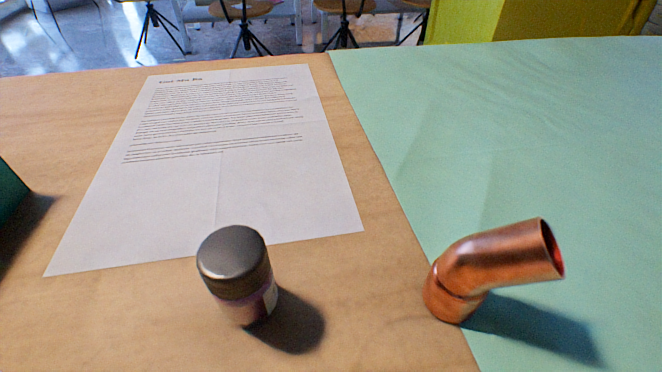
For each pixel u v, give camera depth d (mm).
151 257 163
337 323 139
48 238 171
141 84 307
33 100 283
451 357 129
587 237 174
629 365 126
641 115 272
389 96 289
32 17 3397
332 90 299
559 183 206
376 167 217
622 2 1059
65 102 281
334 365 127
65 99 285
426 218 183
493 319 140
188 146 232
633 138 243
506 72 331
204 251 116
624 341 133
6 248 166
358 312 143
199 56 2557
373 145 233
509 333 135
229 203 191
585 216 185
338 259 163
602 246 169
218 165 217
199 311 142
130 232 174
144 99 284
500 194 198
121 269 158
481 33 1255
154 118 261
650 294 149
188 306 144
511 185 204
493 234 114
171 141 237
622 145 237
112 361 127
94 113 267
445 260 126
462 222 181
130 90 297
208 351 130
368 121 258
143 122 256
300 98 286
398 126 253
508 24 1115
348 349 131
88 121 258
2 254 163
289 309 144
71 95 290
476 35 1295
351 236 174
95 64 2442
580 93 300
